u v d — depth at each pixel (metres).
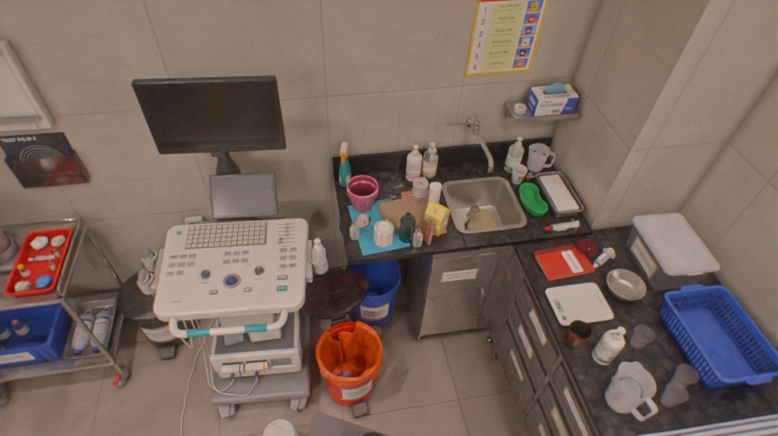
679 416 1.701
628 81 1.888
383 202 2.300
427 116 2.281
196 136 1.815
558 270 2.083
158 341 2.624
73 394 2.540
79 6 1.689
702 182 2.120
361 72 2.054
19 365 2.375
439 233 2.170
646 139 1.887
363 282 2.352
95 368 2.634
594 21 2.059
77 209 2.331
